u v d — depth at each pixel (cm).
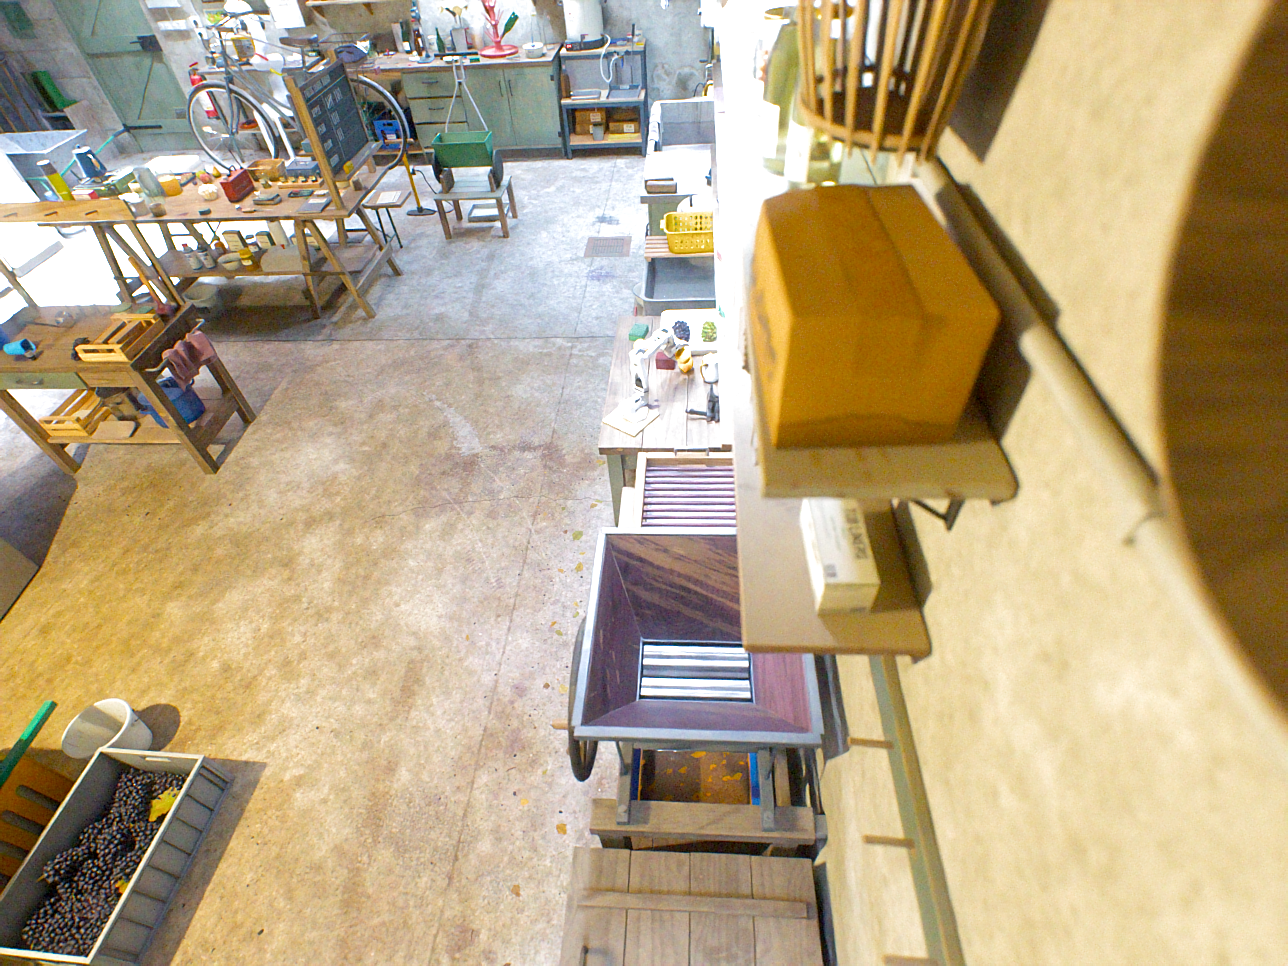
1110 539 47.8
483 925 203.4
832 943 140.9
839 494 62.8
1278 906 33.9
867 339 55.5
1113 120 47.8
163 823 208.5
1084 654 50.9
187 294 462.5
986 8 56.7
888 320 54.1
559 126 634.0
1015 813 61.5
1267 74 27.5
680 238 308.1
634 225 541.6
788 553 94.1
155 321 314.2
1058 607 54.5
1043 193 57.3
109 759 230.1
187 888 215.1
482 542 312.1
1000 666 64.7
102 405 338.8
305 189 432.0
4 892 197.0
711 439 234.5
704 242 309.4
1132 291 45.6
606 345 422.0
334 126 393.6
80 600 300.7
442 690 259.7
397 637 277.9
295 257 475.4
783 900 141.6
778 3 160.2
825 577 82.4
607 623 151.2
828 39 64.1
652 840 185.6
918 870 81.7
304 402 397.0
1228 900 37.1
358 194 421.1
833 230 65.2
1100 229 49.2
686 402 249.8
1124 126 46.6
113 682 270.1
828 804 145.9
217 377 361.6
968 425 66.5
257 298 490.2
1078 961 51.4
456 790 232.4
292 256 476.8
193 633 284.8
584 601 285.5
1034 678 58.3
